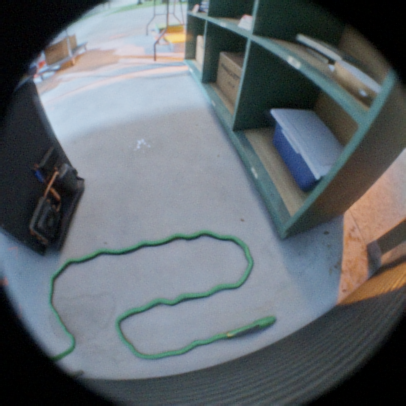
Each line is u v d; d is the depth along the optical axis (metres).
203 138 1.011
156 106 1.140
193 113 1.120
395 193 0.997
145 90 1.248
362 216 0.861
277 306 0.628
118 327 0.528
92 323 0.526
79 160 0.883
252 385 0.277
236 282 0.669
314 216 0.636
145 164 0.896
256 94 0.735
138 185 0.835
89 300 0.569
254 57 0.578
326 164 0.612
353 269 0.707
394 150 0.413
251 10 0.715
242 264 0.704
